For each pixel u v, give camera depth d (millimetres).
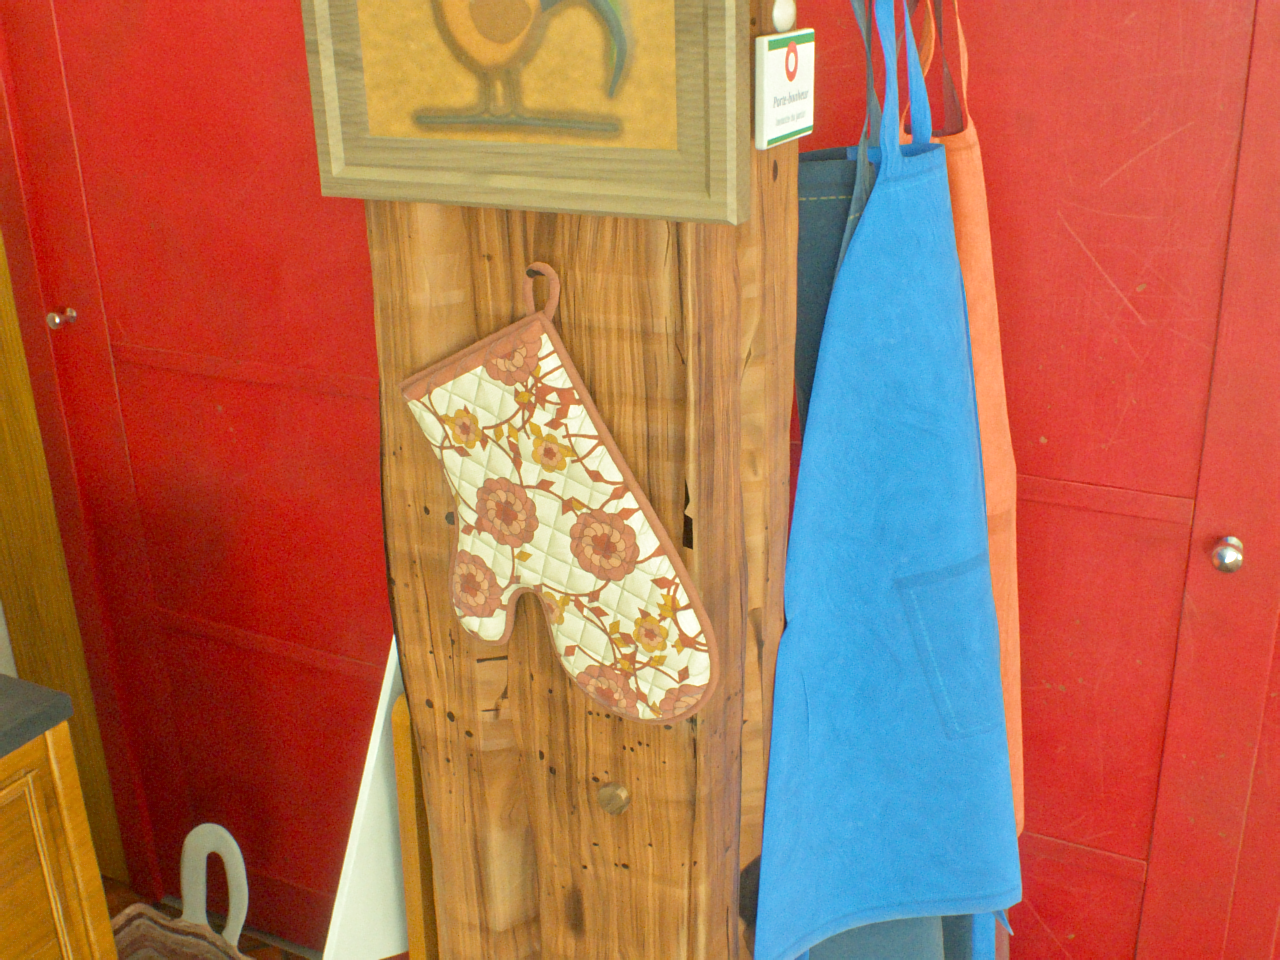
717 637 1010
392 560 1082
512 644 1071
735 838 1113
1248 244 1328
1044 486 1507
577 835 1089
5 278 2174
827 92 1473
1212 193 1332
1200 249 1355
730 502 996
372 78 919
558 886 1120
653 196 842
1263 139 1291
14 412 2277
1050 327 1449
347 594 2073
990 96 1397
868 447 1104
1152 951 1640
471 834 1144
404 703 1164
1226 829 1544
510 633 1027
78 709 2480
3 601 2475
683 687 955
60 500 2277
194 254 1981
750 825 1155
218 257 1962
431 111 907
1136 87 1331
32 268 2116
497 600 1011
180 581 2241
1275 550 1415
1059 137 1380
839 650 1157
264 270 1930
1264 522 1411
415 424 1023
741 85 804
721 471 972
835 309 1070
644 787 1040
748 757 1130
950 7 1386
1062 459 1492
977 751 1157
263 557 2130
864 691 1166
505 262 941
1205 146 1321
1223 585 1453
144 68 1906
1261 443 1386
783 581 1119
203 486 2138
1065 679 1578
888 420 1094
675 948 1087
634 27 821
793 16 906
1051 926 1699
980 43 1384
